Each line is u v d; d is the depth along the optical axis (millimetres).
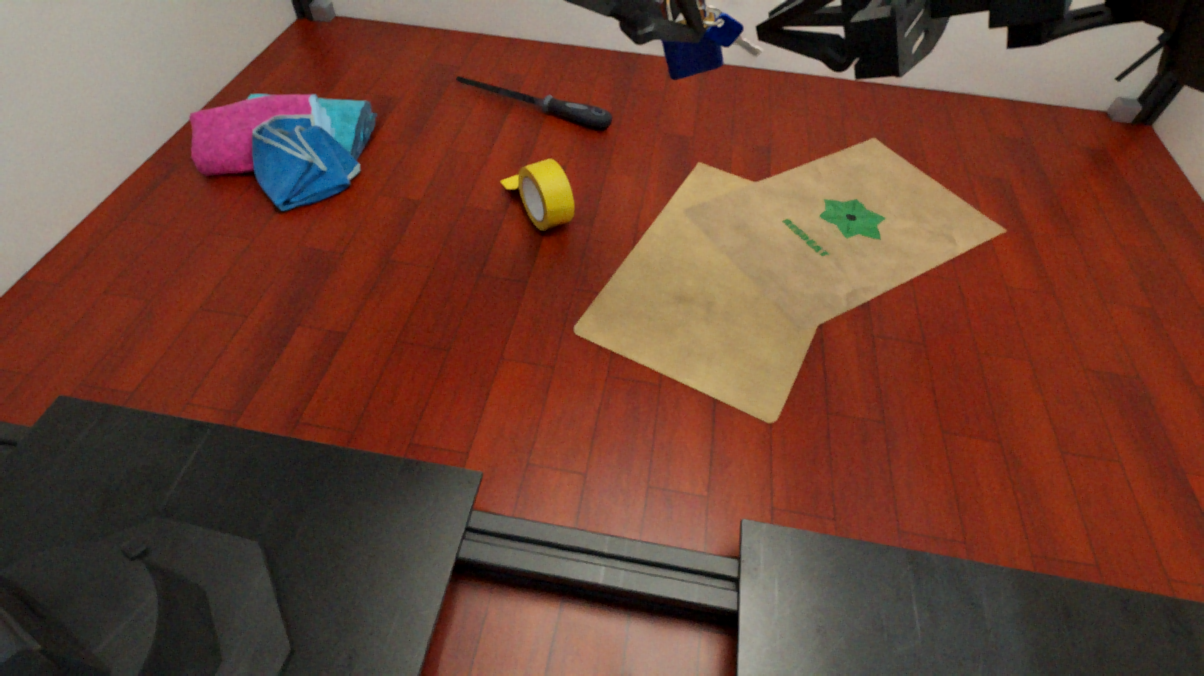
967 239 776
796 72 1023
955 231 785
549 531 482
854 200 817
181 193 774
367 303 673
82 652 328
